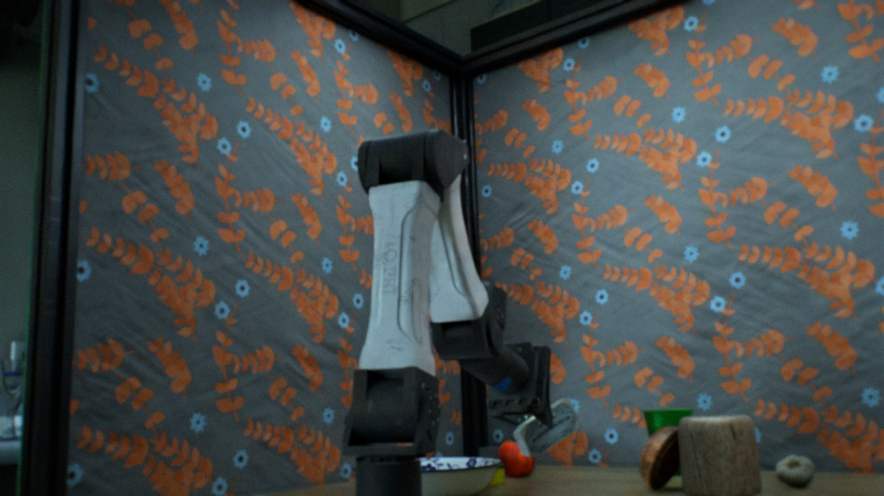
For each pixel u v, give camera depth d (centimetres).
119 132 110.5
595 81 157.2
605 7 153.1
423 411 72.5
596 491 109.4
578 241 155.5
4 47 201.8
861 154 124.7
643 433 142.4
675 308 141.3
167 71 118.1
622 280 148.5
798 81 132.2
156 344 110.6
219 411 117.3
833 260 125.6
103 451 102.5
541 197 162.2
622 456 144.5
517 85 169.3
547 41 161.0
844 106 127.1
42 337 94.5
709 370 136.1
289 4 140.3
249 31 132.0
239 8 131.0
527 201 164.3
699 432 100.8
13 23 193.6
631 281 147.3
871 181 123.4
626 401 145.2
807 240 128.4
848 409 121.8
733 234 136.2
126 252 108.8
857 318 122.4
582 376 151.5
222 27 127.6
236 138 126.8
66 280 97.7
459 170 87.5
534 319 159.9
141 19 115.8
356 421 73.8
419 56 166.7
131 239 109.7
